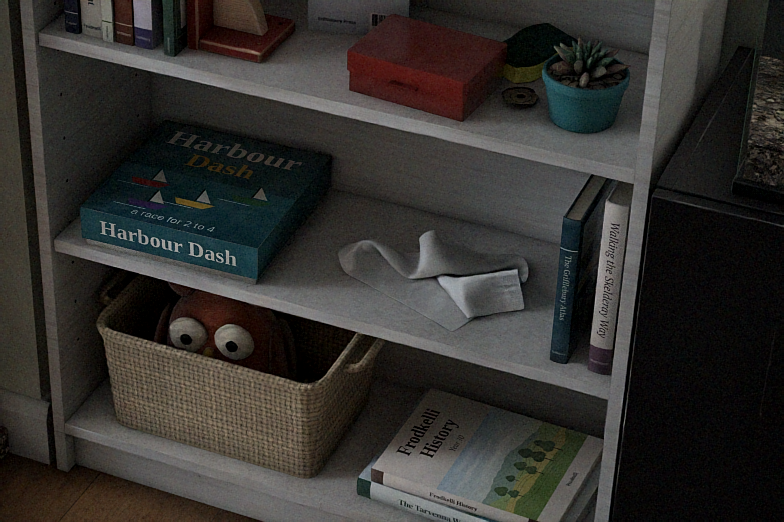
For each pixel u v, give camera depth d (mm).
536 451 2630
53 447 2789
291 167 2624
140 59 2361
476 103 2269
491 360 2386
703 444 2218
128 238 2523
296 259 2547
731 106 2243
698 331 2142
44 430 2759
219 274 2506
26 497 2730
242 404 2609
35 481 2760
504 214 2609
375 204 2666
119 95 2648
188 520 2701
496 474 2587
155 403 2676
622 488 2296
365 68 2272
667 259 2111
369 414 2769
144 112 2732
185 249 2499
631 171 2174
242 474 2651
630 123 2259
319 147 2672
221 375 2590
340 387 2626
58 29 2409
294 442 2610
